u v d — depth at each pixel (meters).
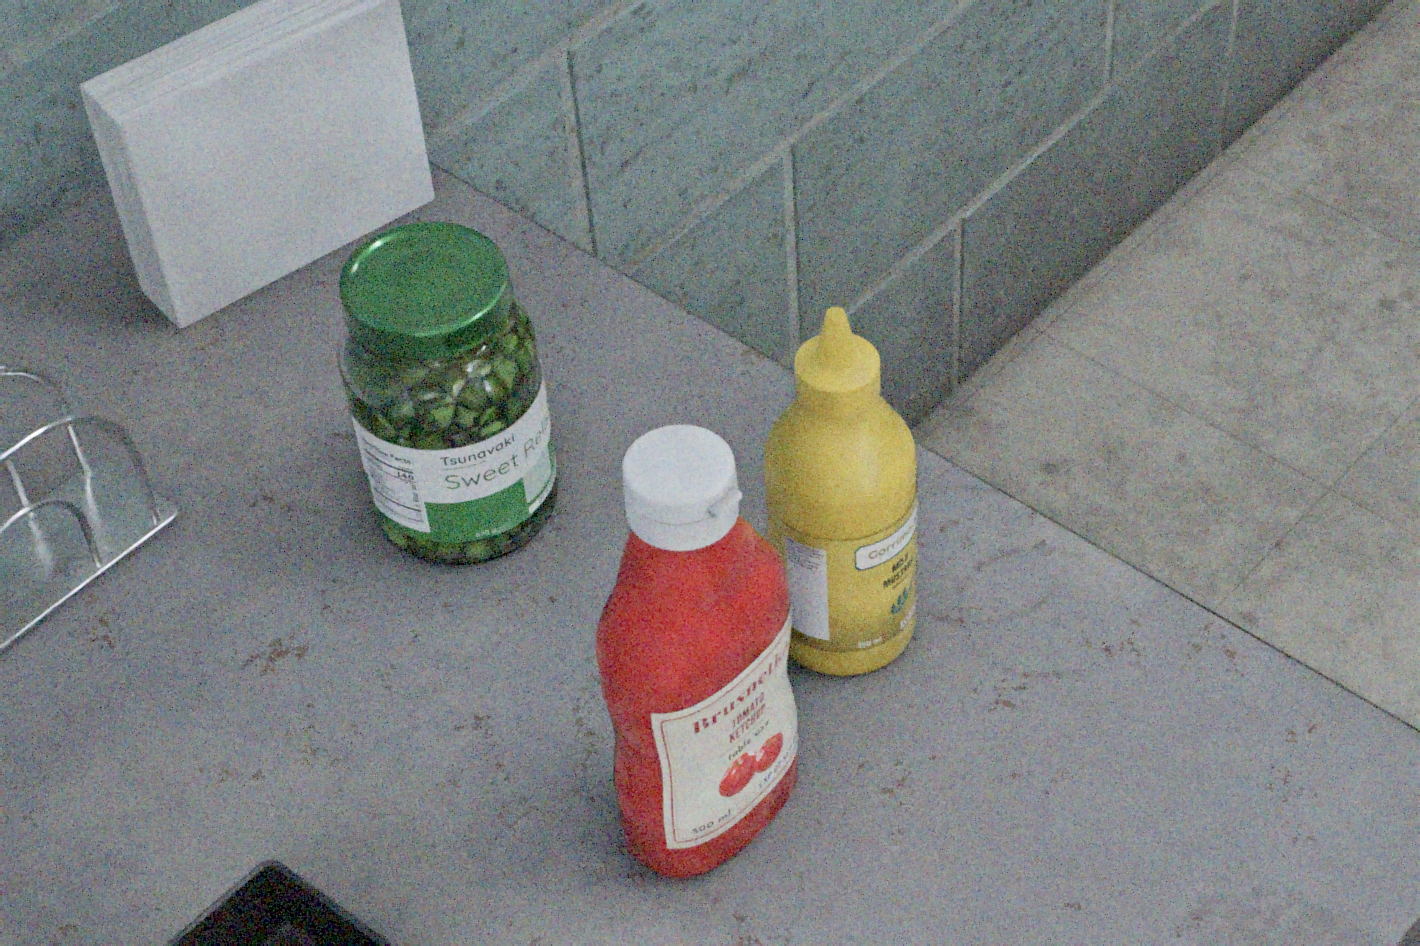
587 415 1.212
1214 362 2.299
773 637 0.982
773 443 1.039
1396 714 2.053
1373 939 1.035
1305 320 2.334
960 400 2.265
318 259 1.277
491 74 1.550
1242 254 2.389
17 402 1.213
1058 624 1.136
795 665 1.120
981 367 2.288
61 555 1.148
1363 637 2.102
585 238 1.713
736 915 1.038
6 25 1.242
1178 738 1.097
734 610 0.953
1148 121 2.309
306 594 1.141
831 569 1.057
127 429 1.203
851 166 1.936
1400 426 2.252
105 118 1.158
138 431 1.202
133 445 1.122
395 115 1.253
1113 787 1.081
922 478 1.190
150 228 1.195
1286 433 2.245
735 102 1.769
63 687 1.107
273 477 1.185
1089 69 2.166
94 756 1.084
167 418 1.208
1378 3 2.596
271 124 1.205
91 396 1.216
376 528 1.166
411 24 1.472
